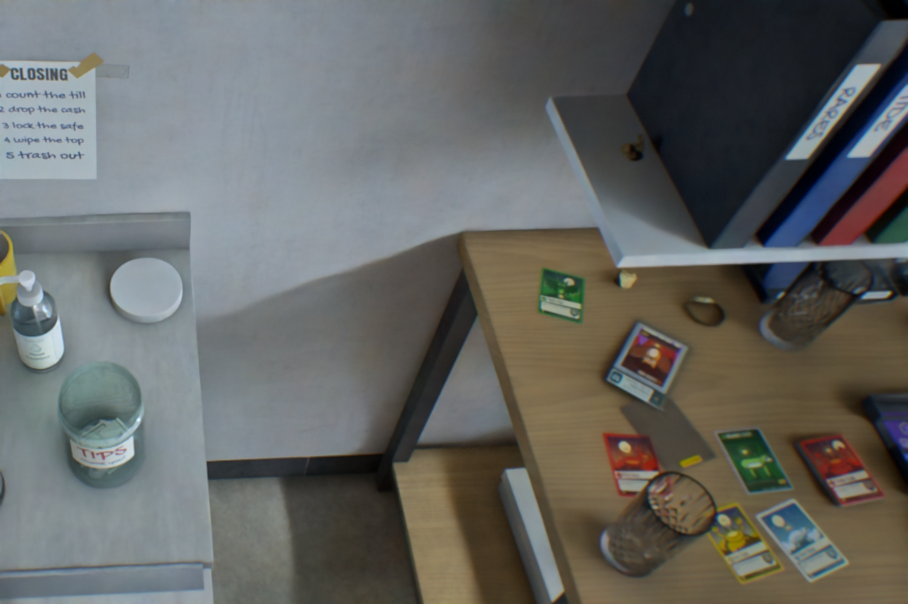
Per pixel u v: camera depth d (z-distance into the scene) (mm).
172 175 1298
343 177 1318
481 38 1128
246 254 1450
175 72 1149
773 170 908
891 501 1147
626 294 1349
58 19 1077
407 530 1875
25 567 1093
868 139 878
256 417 1885
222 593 1948
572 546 1110
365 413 1893
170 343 1293
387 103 1207
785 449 1192
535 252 1399
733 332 1307
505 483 1877
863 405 1231
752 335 1304
